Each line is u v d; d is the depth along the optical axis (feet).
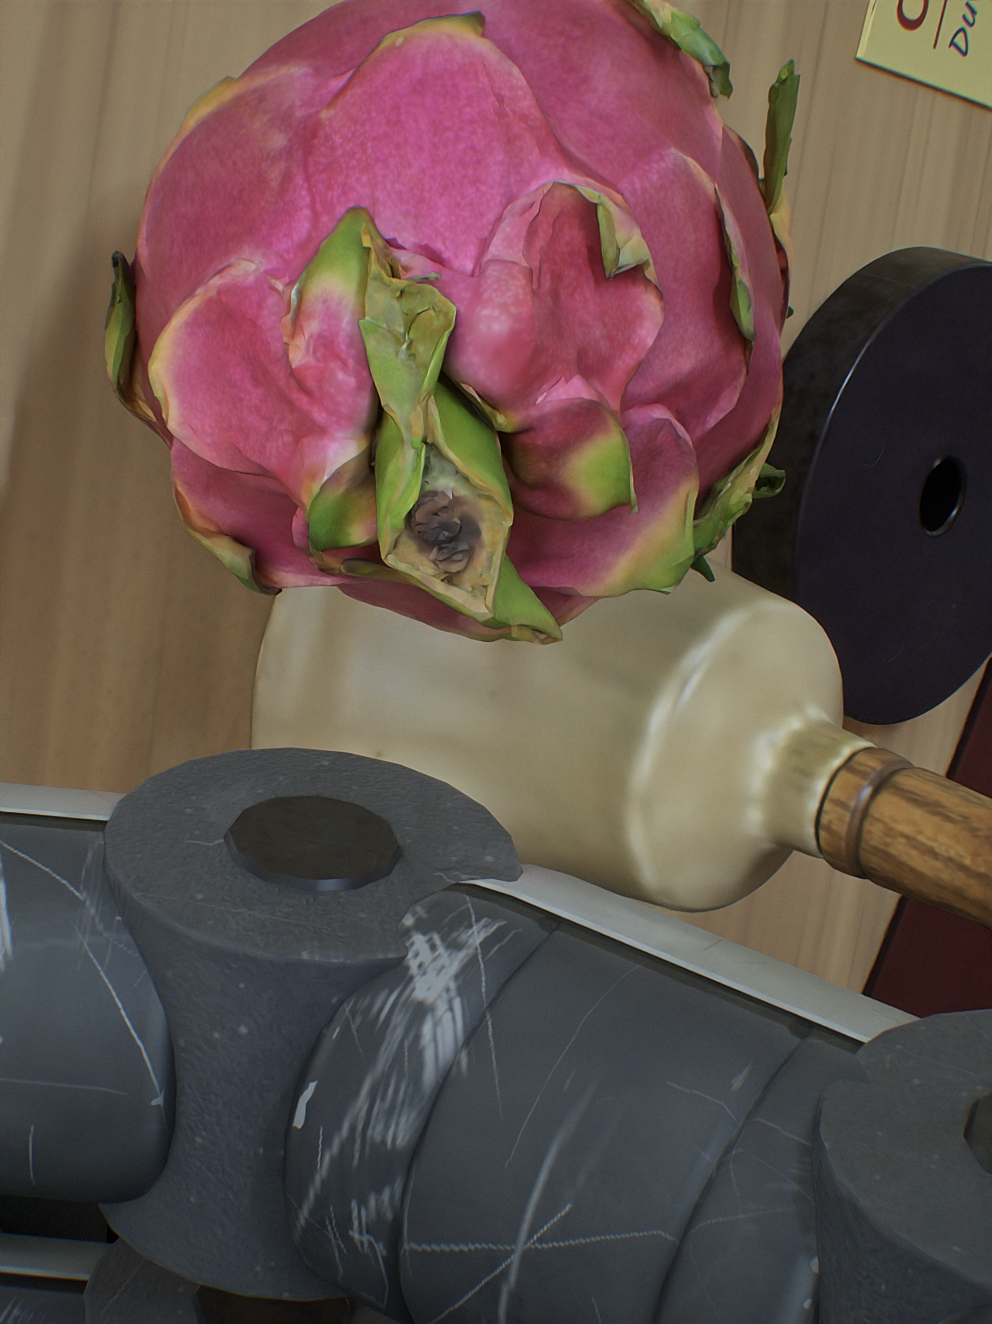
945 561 1.600
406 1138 0.445
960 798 1.194
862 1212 0.404
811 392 1.487
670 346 0.958
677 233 0.964
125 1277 0.529
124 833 0.479
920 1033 0.444
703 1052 0.436
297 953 0.452
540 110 0.946
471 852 0.486
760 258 1.043
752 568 1.514
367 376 0.891
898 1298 0.400
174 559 1.226
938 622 1.613
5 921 0.464
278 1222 0.475
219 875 0.470
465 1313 0.447
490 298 0.879
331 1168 0.451
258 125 0.971
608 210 0.912
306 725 1.280
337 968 0.452
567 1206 0.431
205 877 0.469
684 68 1.027
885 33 1.484
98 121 1.124
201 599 1.245
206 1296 0.525
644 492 0.980
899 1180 0.409
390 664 1.272
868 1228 0.402
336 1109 0.450
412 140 0.923
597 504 0.930
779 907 1.660
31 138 1.102
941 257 1.542
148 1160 0.472
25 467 1.150
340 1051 0.451
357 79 0.949
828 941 1.711
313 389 0.894
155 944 0.460
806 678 1.261
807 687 1.260
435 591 0.884
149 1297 0.525
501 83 0.938
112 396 1.173
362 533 0.920
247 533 1.012
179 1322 0.519
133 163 1.144
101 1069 0.462
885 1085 0.430
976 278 1.542
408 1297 0.454
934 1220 0.401
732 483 1.066
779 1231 0.418
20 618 1.171
